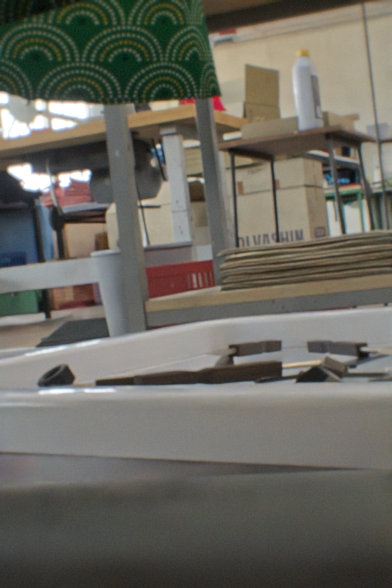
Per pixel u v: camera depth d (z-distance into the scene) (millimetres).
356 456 308
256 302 1741
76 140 3410
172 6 437
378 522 183
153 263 2964
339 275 1801
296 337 720
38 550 206
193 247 3298
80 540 203
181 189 3284
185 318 1787
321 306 1704
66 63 432
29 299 9639
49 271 3929
